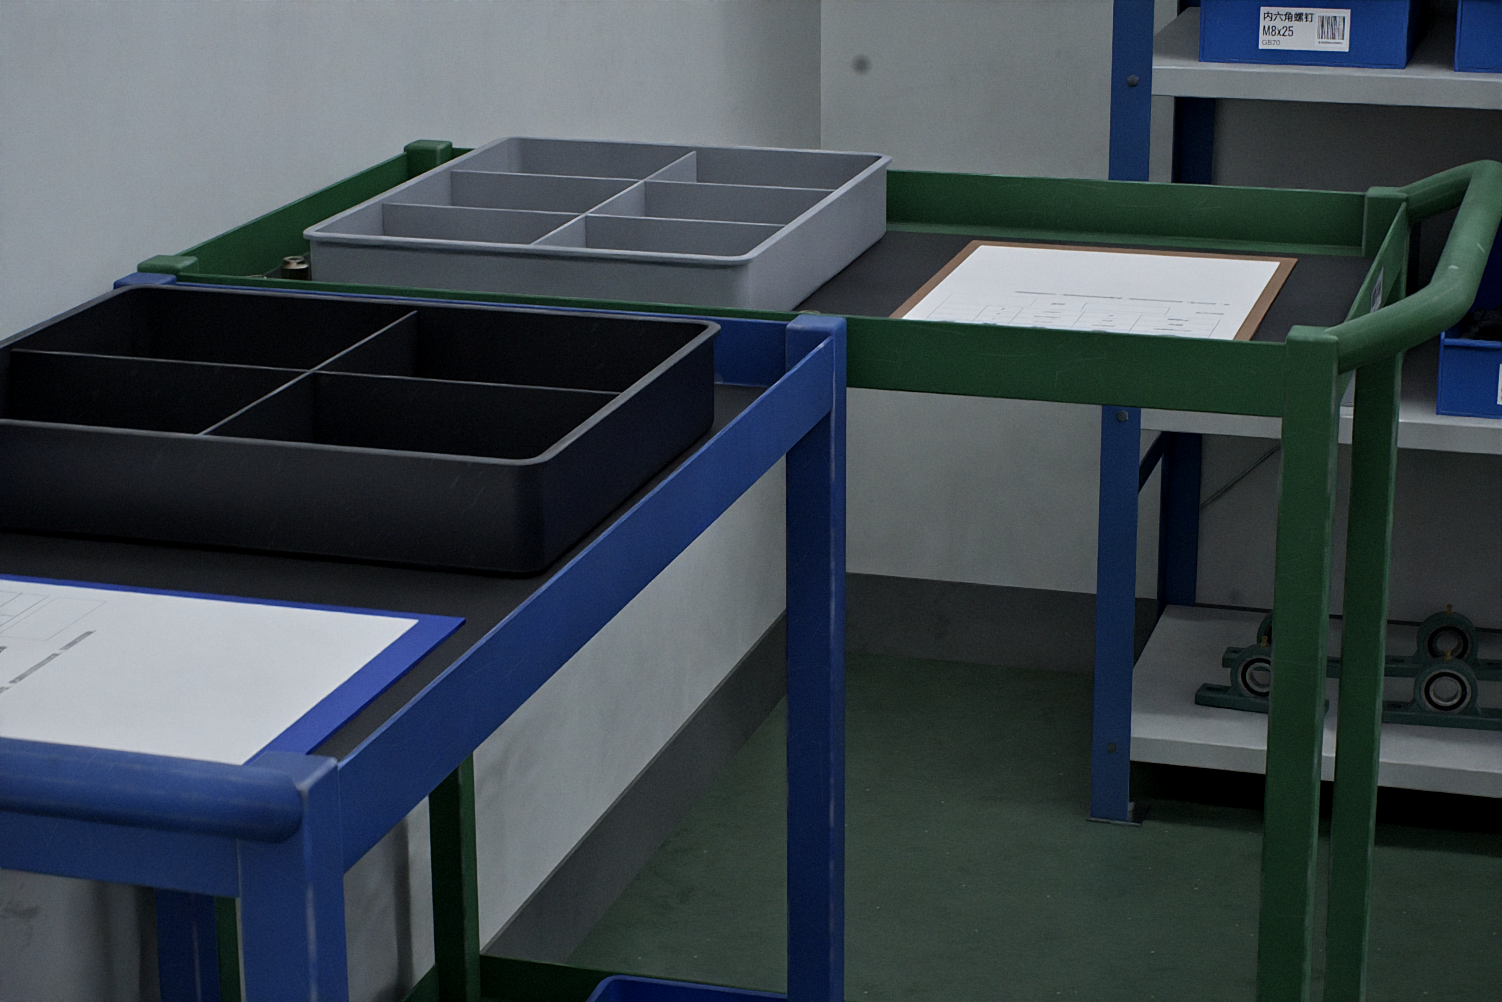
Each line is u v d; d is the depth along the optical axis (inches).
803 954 73.93
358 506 58.07
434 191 84.41
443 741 48.29
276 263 83.61
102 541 60.04
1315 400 68.53
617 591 56.00
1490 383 119.08
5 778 41.40
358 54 91.00
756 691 137.54
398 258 76.18
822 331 69.35
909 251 85.22
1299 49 117.93
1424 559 138.75
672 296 74.35
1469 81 115.08
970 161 139.66
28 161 73.15
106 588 56.95
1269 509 140.18
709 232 78.61
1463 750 124.43
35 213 73.65
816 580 71.09
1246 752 125.09
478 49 100.10
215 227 82.88
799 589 71.28
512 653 50.98
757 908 119.55
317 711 50.73
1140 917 118.56
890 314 78.01
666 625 124.56
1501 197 78.55
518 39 103.48
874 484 145.41
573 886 115.30
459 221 80.54
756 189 82.98
